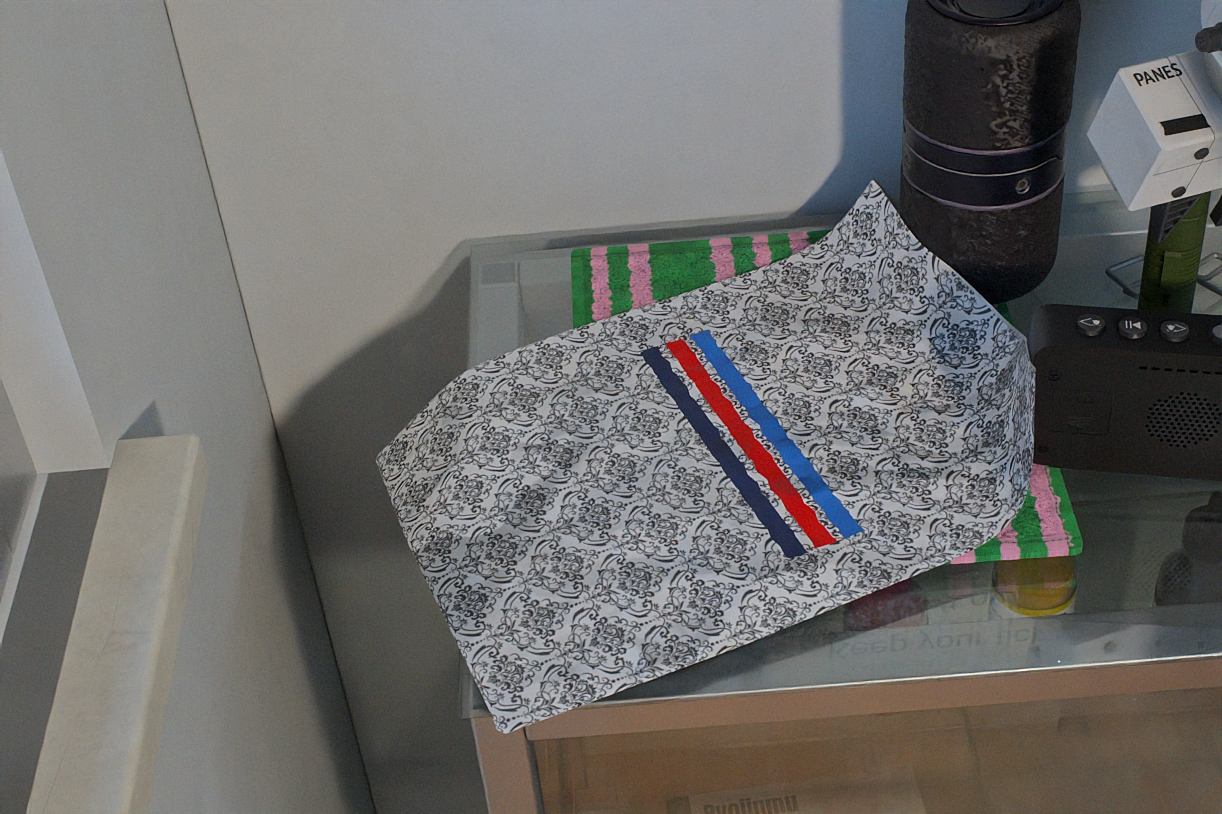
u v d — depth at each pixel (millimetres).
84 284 757
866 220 951
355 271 1044
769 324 931
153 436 843
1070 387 802
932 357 899
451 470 878
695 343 925
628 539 823
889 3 945
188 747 859
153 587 716
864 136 997
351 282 1049
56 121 738
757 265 972
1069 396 805
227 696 943
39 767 653
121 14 850
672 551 815
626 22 947
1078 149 1007
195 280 949
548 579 810
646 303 954
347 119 979
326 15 938
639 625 787
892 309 925
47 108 728
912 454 851
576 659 777
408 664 1261
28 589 721
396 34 947
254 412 1066
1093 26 958
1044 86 844
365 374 1093
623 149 997
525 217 1024
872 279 938
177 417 889
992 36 826
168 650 707
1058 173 890
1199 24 959
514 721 755
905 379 891
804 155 1003
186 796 848
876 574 795
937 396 879
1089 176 1019
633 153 999
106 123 810
